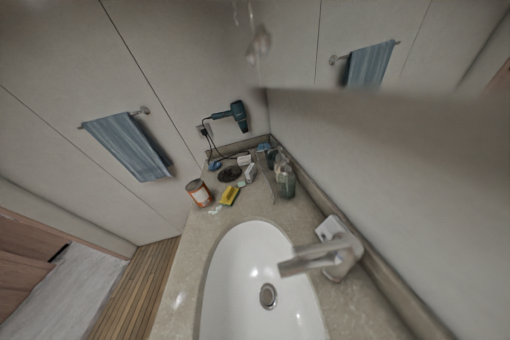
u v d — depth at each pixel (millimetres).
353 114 219
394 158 175
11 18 446
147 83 609
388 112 168
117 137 661
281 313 343
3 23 449
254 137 860
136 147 709
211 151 844
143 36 520
